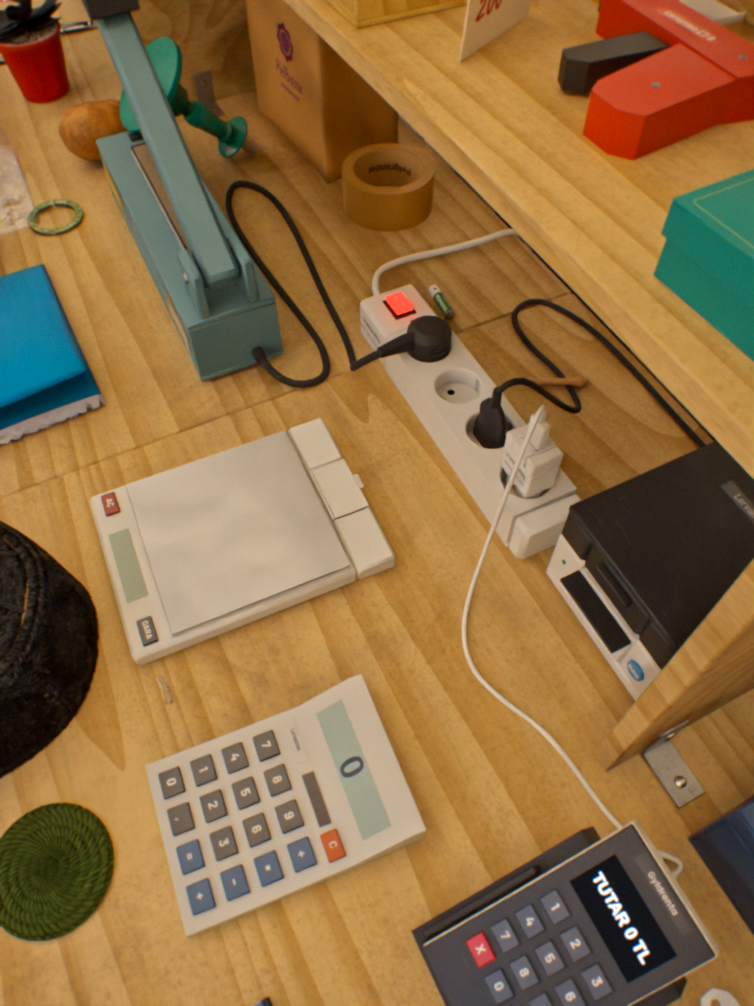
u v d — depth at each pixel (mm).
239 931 427
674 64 353
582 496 599
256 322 641
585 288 304
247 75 957
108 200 839
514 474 501
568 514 490
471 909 399
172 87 733
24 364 637
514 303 731
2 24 908
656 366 282
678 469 499
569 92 381
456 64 399
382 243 786
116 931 427
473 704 504
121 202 762
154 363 690
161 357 694
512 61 401
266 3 802
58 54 935
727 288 265
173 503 573
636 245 308
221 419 650
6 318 692
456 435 583
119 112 846
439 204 825
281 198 835
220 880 433
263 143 902
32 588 469
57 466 623
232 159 883
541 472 525
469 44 397
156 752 487
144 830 459
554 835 455
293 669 519
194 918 421
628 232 313
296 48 785
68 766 482
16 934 423
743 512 478
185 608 522
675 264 283
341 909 434
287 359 690
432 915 431
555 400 581
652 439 632
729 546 464
